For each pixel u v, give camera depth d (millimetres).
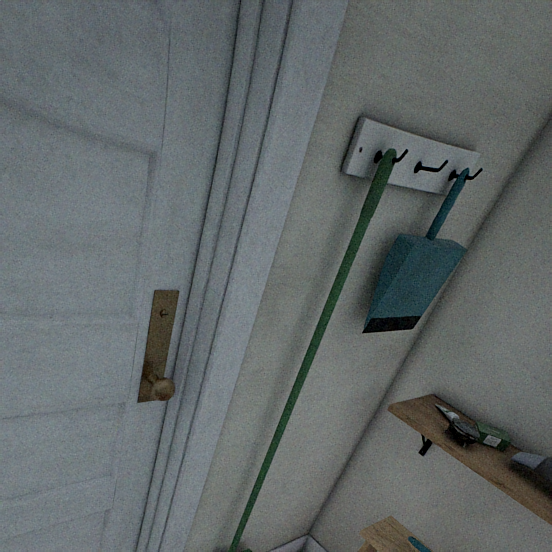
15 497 1063
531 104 1148
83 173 735
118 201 789
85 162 729
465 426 1294
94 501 1214
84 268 824
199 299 954
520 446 1388
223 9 732
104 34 665
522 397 1353
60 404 959
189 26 715
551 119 1219
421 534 1698
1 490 1027
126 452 1166
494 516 1492
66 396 956
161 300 941
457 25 901
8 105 651
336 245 1029
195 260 934
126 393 1044
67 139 701
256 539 1806
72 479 1132
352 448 1793
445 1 862
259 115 759
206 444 1172
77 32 651
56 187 725
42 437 1000
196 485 1266
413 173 1008
